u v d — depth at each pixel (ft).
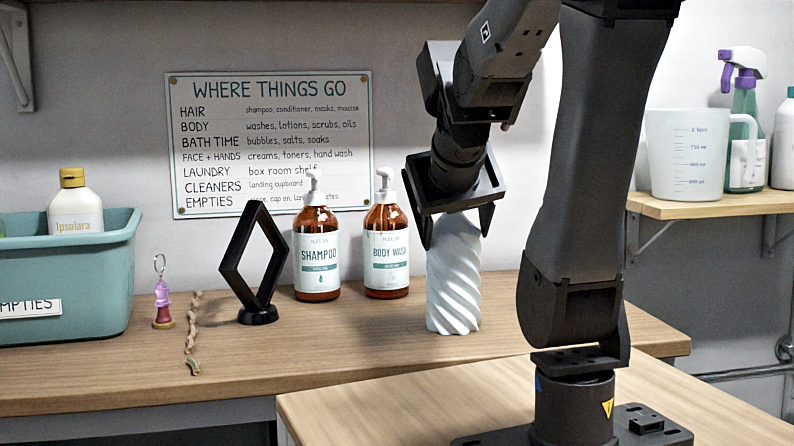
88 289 3.019
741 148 3.973
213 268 3.823
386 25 3.799
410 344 2.982
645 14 1.604
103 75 3.573
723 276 4.425
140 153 3.663
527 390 2.393
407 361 2.805
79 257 2.980
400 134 3.903
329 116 3.806
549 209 1.857
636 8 1.608
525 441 1.987
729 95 4.244
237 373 2.717
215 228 3.792
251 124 3.736
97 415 2.661
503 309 3.418
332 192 3.871
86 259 2.989
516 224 4.113
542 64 3.996
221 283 3.843
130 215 3.554
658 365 2.585
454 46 2.677
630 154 1.759
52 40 3.502
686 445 1.990
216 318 3.354
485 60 2.194
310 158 3.820
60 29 3.501
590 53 1.633
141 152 3.663
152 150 3.672
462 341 3.008
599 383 1.883
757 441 2.024
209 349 2.966
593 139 1.714
